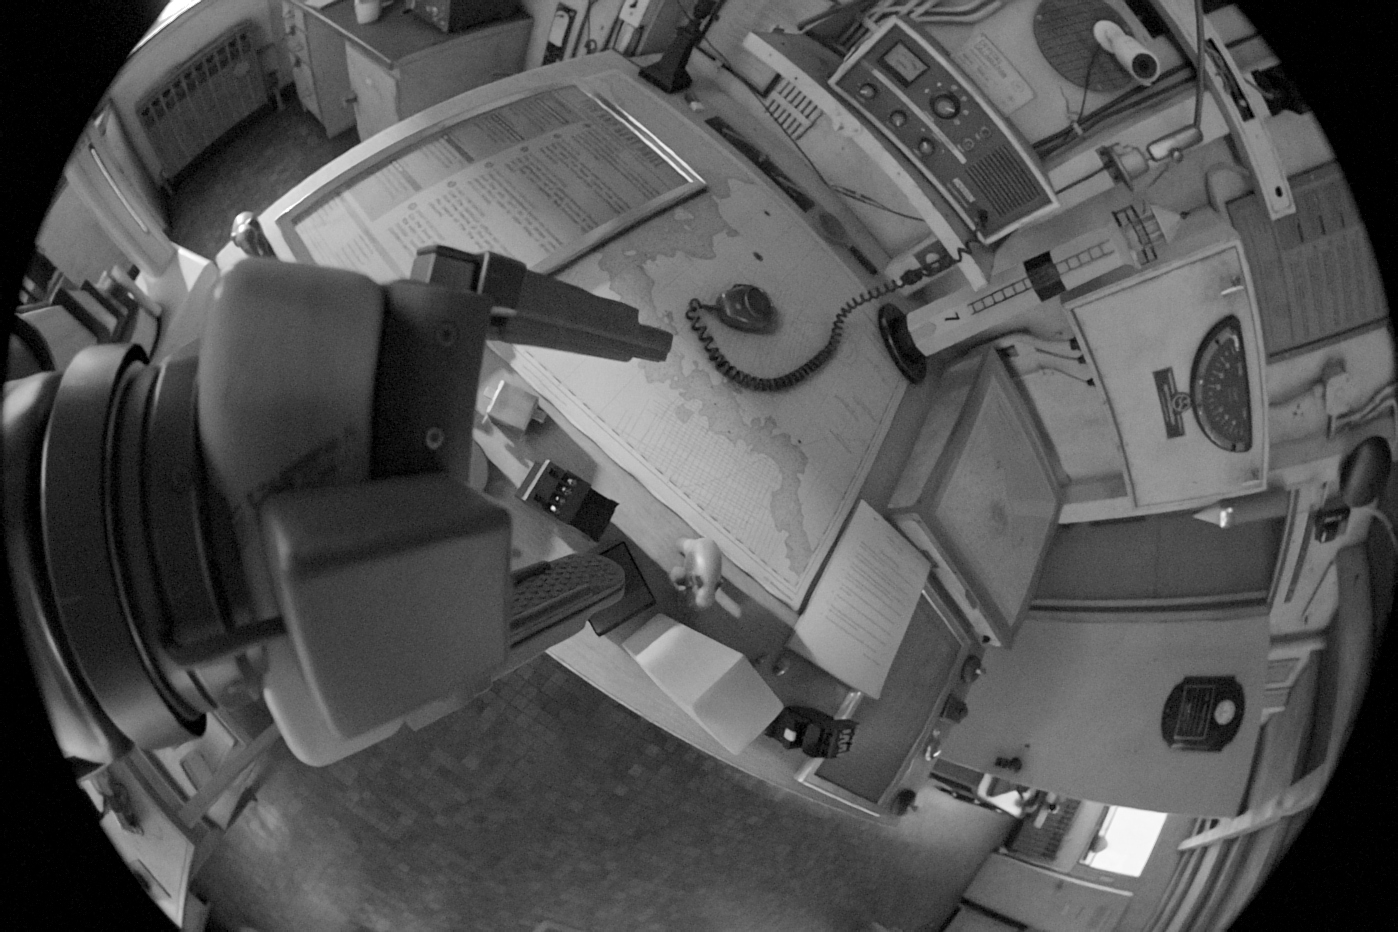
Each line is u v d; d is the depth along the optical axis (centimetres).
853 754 60.3
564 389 50.0
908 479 72.7
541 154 52.6
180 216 63.4
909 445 77.9
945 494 68.5
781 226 72.3
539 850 110.2
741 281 65.2
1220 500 47.4
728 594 55.7
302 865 57.1
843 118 42.4
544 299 8.5
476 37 65.6
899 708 66.6
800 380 66.8
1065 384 78.5
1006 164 38.1
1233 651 51.3
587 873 114.8
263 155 88.6
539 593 13.0
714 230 64.8
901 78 35.1
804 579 60.6
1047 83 35.2
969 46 31.1
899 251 85.8
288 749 76.2
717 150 69.5
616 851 122.7
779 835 154.4
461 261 6.5
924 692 70.3
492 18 64.5
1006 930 148.9
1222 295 25.8
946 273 75.5
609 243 55.9
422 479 5.7
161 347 28.0
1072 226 53.0
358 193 39.0
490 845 102.6
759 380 61.7
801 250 73.3
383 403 5.2
